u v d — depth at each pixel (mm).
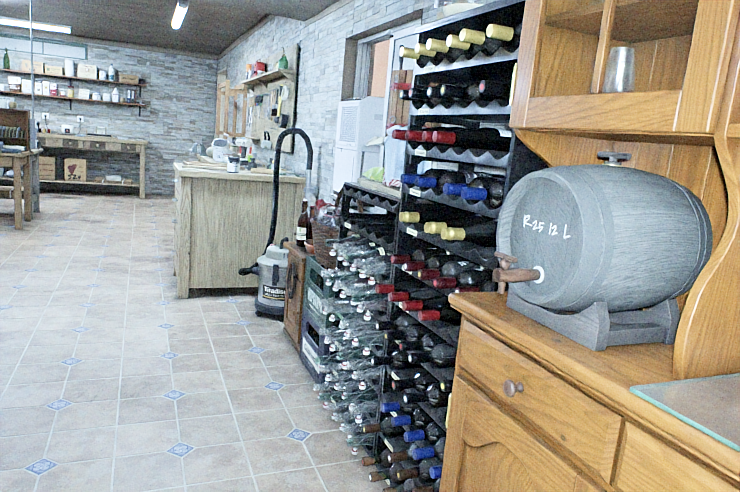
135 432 2121
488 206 1415
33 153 5870
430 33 1767
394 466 1910
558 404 993
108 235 5564
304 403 2478
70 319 3213
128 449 2008
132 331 3123
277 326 3424
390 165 1981
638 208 978
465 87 1522
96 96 8209
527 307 1169
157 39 7743
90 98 8312
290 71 4241
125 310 3454
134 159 8720
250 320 3485
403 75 1962
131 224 6248
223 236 3821
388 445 1946
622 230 958
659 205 1000
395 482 1902
